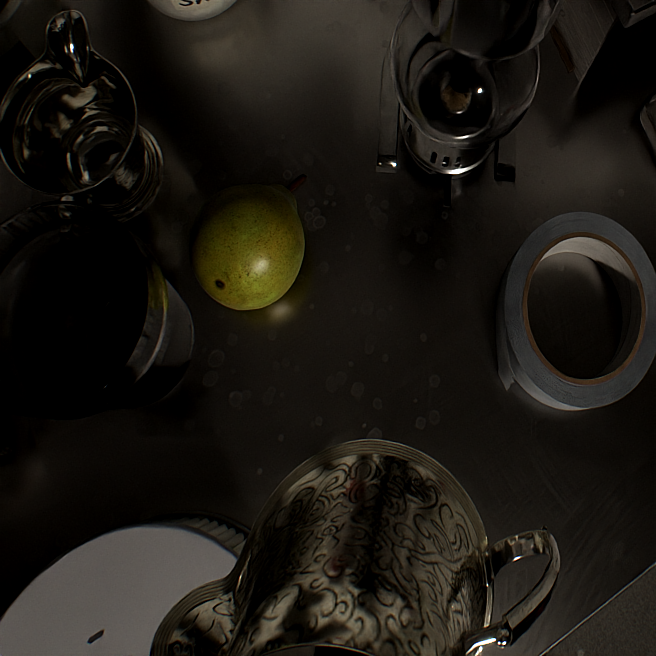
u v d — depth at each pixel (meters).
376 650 0.166
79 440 0.498
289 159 0.568
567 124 0.617
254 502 0.508
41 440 0.494
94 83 0.491
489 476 0.540
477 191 0.589
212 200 0.495
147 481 0.499
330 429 0.528
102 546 0.404
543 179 0.602
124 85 0.474
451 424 0.543
